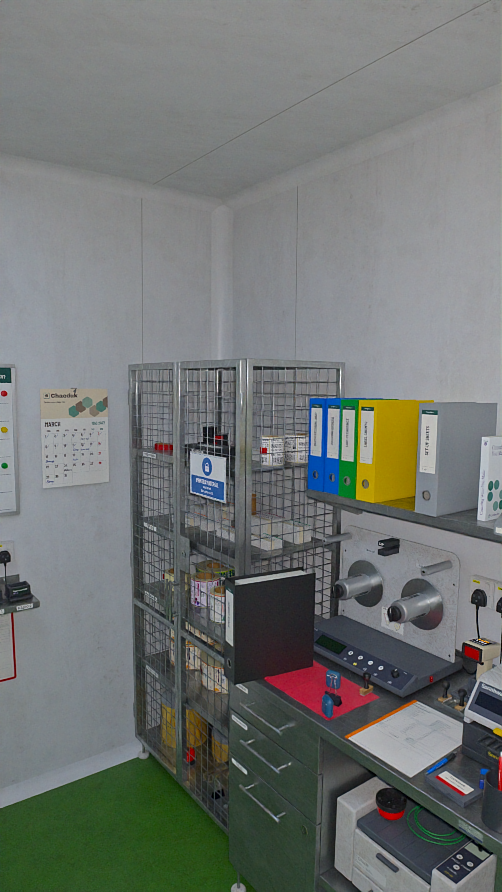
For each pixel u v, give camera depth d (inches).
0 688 97.58
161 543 113.34
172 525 101.38
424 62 61.85
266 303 105.66
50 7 52.71
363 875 62.39
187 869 85.36
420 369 79.79
